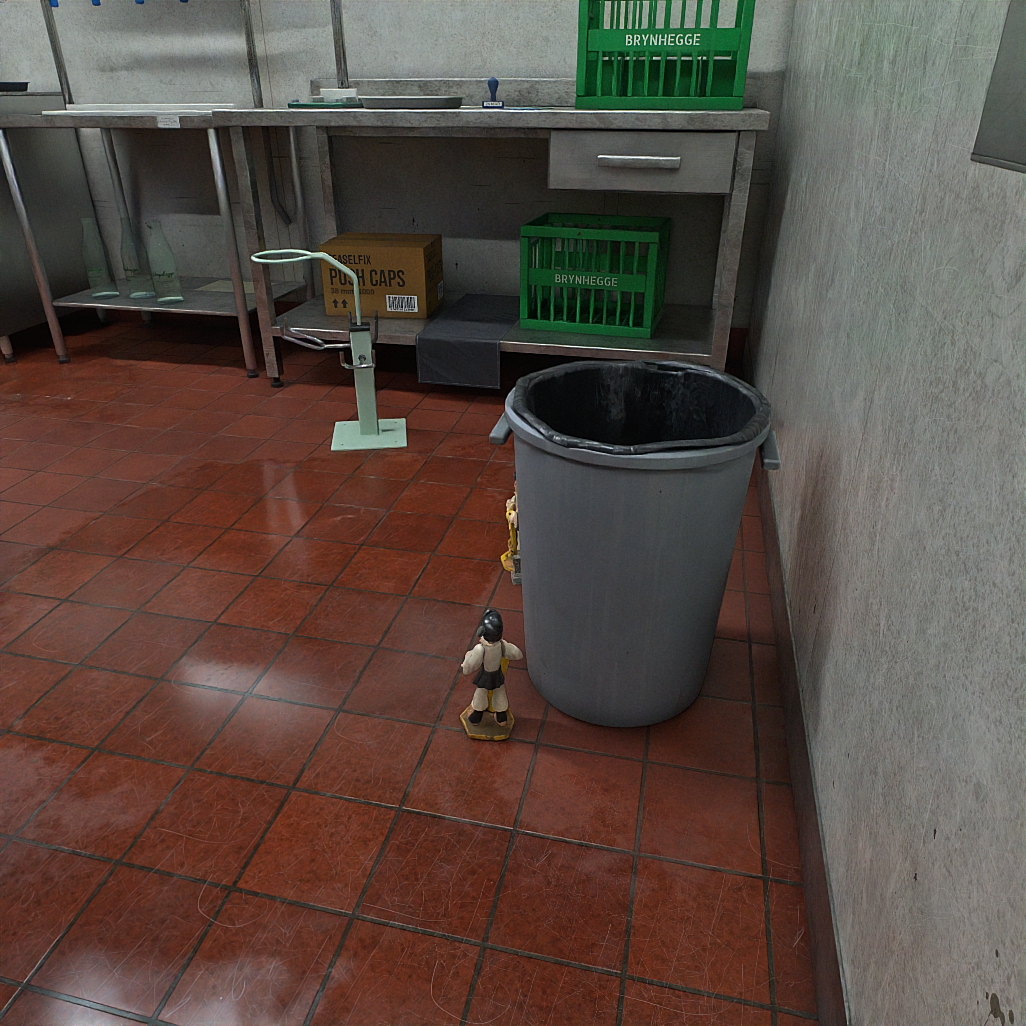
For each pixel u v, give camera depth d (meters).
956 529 0.573
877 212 0.932
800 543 1.213
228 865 0.943
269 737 1.131
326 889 0.915
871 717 0.734
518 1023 0.782
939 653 0.579
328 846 0.967
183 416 2.255
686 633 1.074
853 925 0.716
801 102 1.812
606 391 1.200
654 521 0.954
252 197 2.198
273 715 1.171
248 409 2.305
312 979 0.821
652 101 1.984
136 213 2.967
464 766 1.083
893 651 0.690
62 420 2.228
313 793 1.041
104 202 2.975
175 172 2.855
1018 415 0.489
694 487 0.939
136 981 0.817
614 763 1.088
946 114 0.700
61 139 2.788
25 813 1.009
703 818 1.005
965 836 0.498
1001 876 0.444
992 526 0.510
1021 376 0.490
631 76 1.968
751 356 2.420
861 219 1.018
